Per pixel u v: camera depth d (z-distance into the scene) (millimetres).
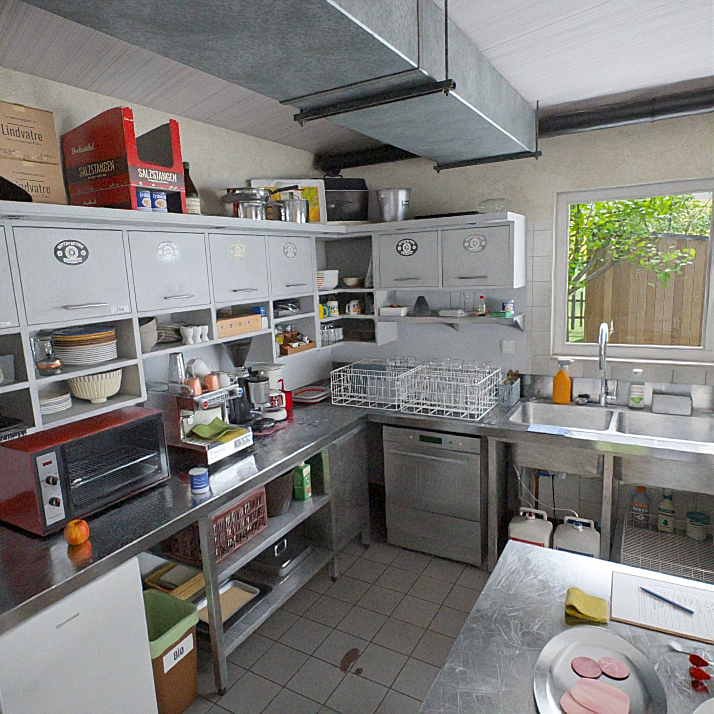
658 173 2783
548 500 3390
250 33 1221
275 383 3049
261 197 2692
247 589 2599
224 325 2638
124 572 1778
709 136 2647
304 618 2686
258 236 2811
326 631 2583
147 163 2094
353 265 3809
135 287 2169
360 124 2062
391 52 1369
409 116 1980
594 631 1248
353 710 2118
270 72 1470
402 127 2137
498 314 3083
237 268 2684
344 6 1137
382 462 3988
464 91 1823
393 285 3354
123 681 1797
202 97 2417
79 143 2097
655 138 2763
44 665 1555
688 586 1416
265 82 1547
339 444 2871
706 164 2673
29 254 1799
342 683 2258
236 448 2482
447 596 2812
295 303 3250
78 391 2088
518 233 2998
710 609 1320
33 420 1847
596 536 2843
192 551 2230
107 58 1934
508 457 3476
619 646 1201
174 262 2336
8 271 1744
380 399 3325
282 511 2646
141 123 2496
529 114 2680
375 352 3851
